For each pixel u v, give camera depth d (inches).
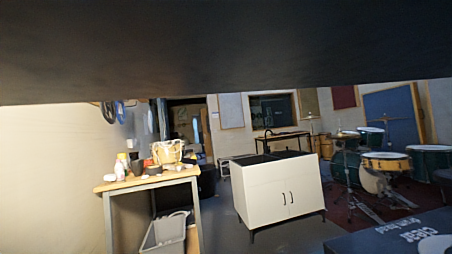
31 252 23.59
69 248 30.10
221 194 115.72
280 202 66.42
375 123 128.12
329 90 174.98
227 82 9.94
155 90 9.78
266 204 64.91
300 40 5.81
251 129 169.33
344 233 63.33
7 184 21.45
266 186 65.41
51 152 28.11
